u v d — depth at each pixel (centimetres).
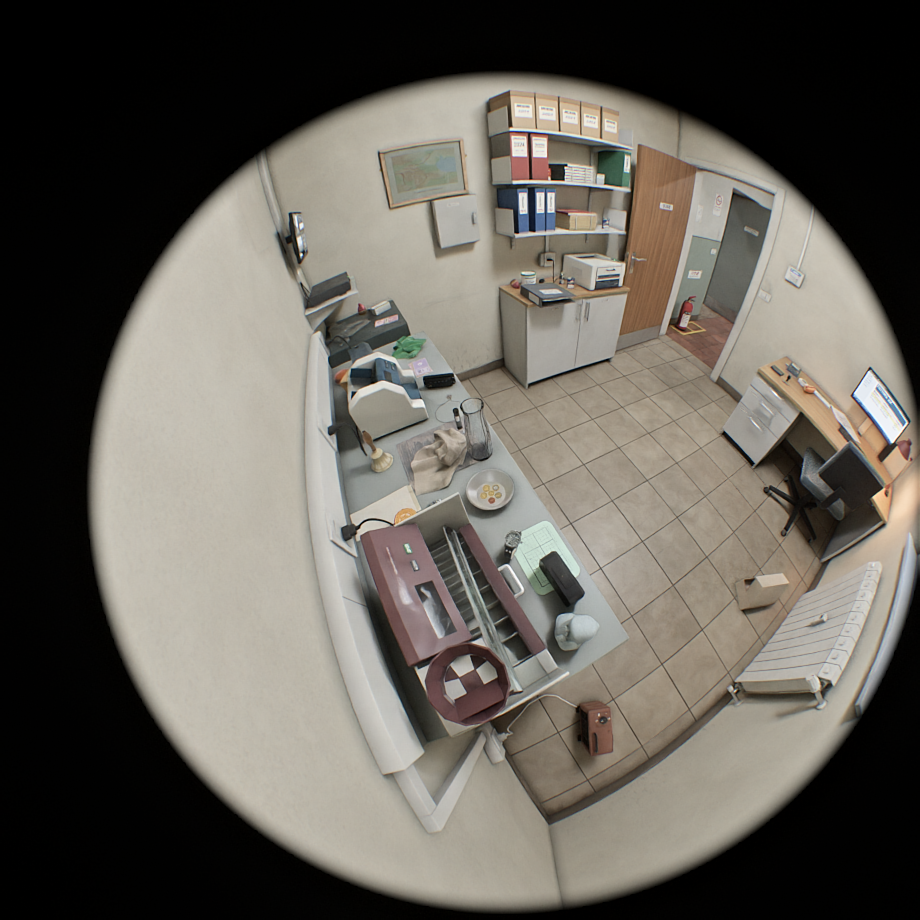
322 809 16.9
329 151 67.3
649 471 194.9
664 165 114.1
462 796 48.4
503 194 128.5
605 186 125.7
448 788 42.1
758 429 171.3
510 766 101.6
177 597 16.8
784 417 145.6
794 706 60.3
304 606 42.2
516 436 216.9
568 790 98.4
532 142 91.5
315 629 41.9
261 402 51.7
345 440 102.7
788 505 171.4
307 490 63.0
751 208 181.6
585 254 189.2
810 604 101.3
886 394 76.7
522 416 227.7
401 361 128.2
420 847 23.3
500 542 78.5
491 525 81.3
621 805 75.6
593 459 202.5
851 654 50.8
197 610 19.1
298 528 52.3
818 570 140.4
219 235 30.5
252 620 27.8
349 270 138.0
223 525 29.4
